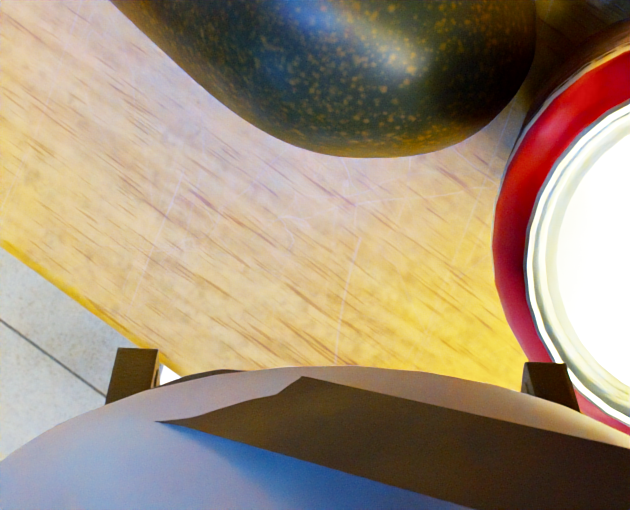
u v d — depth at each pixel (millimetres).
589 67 243
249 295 369
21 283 1397
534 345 246
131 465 115
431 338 364
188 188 367
